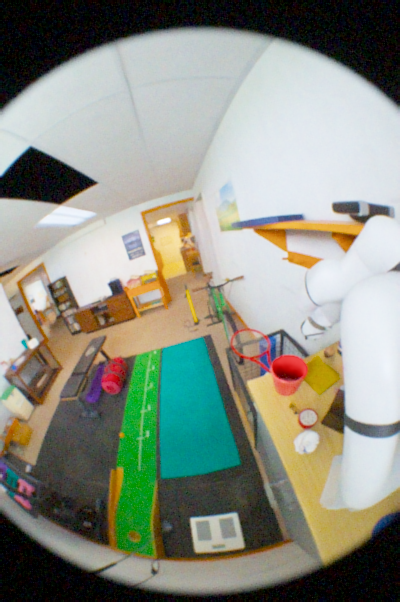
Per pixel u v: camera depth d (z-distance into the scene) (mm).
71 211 1664
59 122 252
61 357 2797
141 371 2002
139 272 3566
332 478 163
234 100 484
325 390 395
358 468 59
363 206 199
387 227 101
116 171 1229
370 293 93
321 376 432
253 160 756
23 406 1278
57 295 3247
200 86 348
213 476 808
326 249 562
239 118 590
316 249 625
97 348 1912
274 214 842
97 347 1929
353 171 260
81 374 1514
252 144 667
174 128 794
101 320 3520
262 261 1235
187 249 5920
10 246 1248
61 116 219
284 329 1186
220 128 852
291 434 327
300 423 329
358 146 177
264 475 728
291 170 534
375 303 87
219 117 712
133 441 1145
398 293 74
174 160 1424
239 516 491
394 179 136
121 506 543
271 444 465
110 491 649
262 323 1634
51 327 5154
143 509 546
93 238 3046
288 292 997
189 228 5604
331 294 231
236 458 898
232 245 1830
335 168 320
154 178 1821
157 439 1156
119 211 2880
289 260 848
